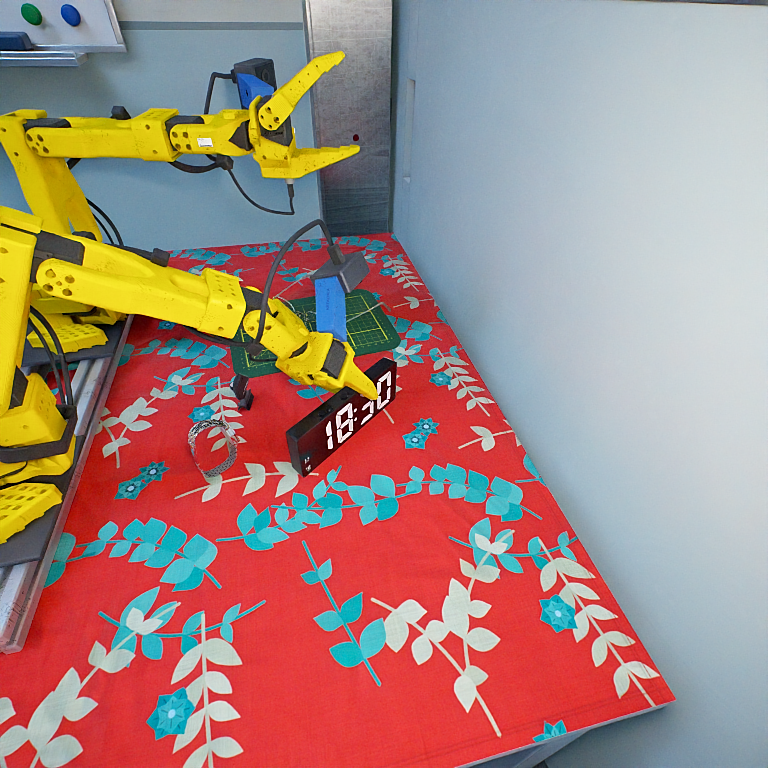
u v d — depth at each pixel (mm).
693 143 328
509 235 591
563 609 370
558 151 471
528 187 532
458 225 738
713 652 389
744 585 349
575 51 425
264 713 315
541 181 506
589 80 414
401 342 644
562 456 559
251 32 869
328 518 429
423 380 582
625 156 388
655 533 429
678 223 350
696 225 336
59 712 314
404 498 447
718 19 298
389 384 524
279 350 388
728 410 336
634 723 513
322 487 456
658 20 339
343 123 918
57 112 872
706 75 311
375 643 349
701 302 343
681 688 433
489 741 305
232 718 312
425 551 406
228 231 1103
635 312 406
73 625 356
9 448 351
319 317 425
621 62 377
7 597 342
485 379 738
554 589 382
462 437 509
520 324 602
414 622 360
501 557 402
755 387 314
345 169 978
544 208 509
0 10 758
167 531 417
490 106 584
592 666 339
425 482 462
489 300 677
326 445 470
